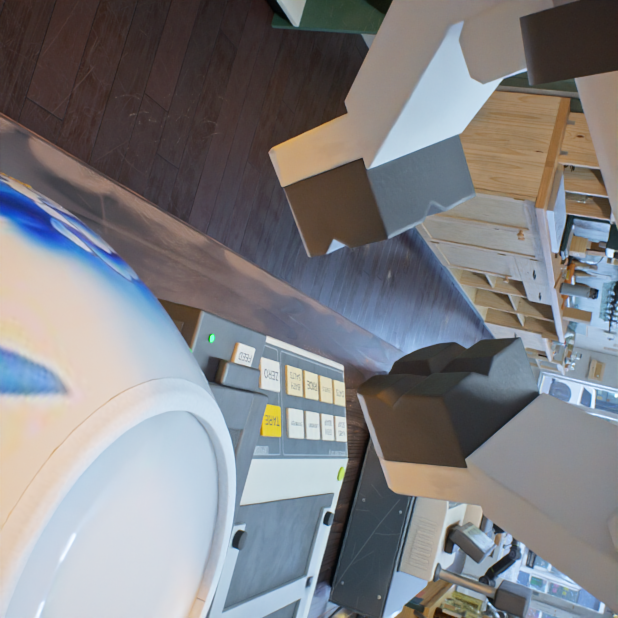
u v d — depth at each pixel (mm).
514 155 3370
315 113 3018
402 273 4702
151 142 2074
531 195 3308
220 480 295
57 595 216
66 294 233
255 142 2614
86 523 221
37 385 206
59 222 268
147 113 2031
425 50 68
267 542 729
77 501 215
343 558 1317
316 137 84
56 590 215
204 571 302
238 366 532
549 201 3403
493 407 91
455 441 86
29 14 1594
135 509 244
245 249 2714
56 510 207
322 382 858
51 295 228
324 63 2997
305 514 817
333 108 3173
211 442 284
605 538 76
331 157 83
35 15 1609
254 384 562
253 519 684
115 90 1893
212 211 2449
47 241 248
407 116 75
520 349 95
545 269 4509
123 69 1904
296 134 2899
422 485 93
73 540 217
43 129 1699
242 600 701
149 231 613
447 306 6164
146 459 244
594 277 6371
